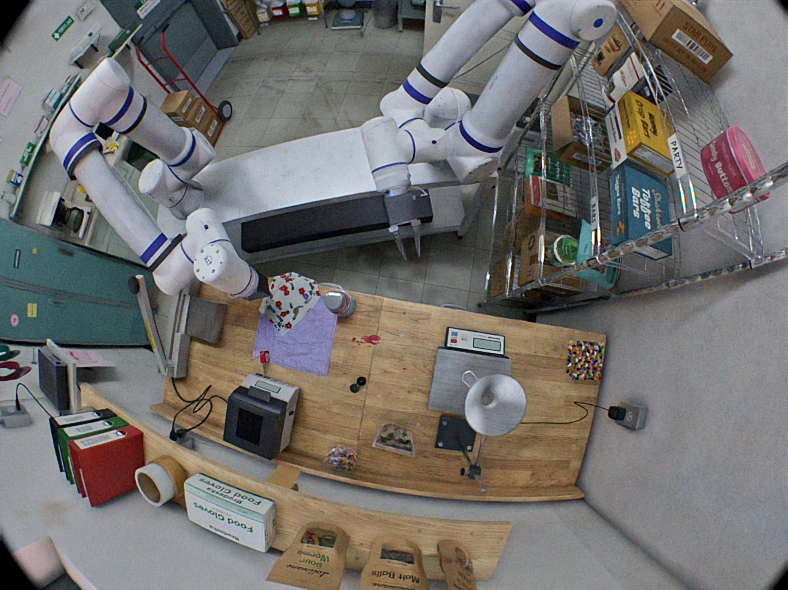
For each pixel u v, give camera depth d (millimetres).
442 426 956
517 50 513
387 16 2144
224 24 1946
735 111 336
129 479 416
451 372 922
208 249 605
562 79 1481
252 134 2111
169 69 1775
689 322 602
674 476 483
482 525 486
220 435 901
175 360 923
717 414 414
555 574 450
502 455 949
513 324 1016
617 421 790
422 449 956
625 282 957
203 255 601
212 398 976
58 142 302
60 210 822
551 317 1571
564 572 451
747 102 273
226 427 799
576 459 939
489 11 473
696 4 255
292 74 2209
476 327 1015
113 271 1382
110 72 314
